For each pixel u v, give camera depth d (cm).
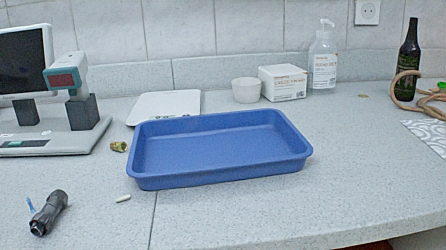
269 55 89.1
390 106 74.4
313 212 40.7
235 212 41.6
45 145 57.1
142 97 82.5
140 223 40.0
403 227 38.8
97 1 80.4
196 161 54.0
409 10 89.8
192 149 58.1
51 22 81.0
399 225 38.5
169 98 80.7
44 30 57.4
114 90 88.4
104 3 80.8
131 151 50.5
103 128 65.2
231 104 79.8
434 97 76.0
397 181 45.6
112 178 50.1
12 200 44.2
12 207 42.5
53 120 69.0
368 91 85.4
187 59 87.2
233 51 90.0
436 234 58.4
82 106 60.9
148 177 43.8
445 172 46.6
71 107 60.8
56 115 77.9
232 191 46.1
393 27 91.6
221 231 38.3
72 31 82.7
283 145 58.1
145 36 85.9
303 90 80.9
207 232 38.2
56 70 53.7
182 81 89.5
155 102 78.4
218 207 42.8
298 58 90.3
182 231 38.5
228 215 41.1
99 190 47.0
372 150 55.0
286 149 56.6
